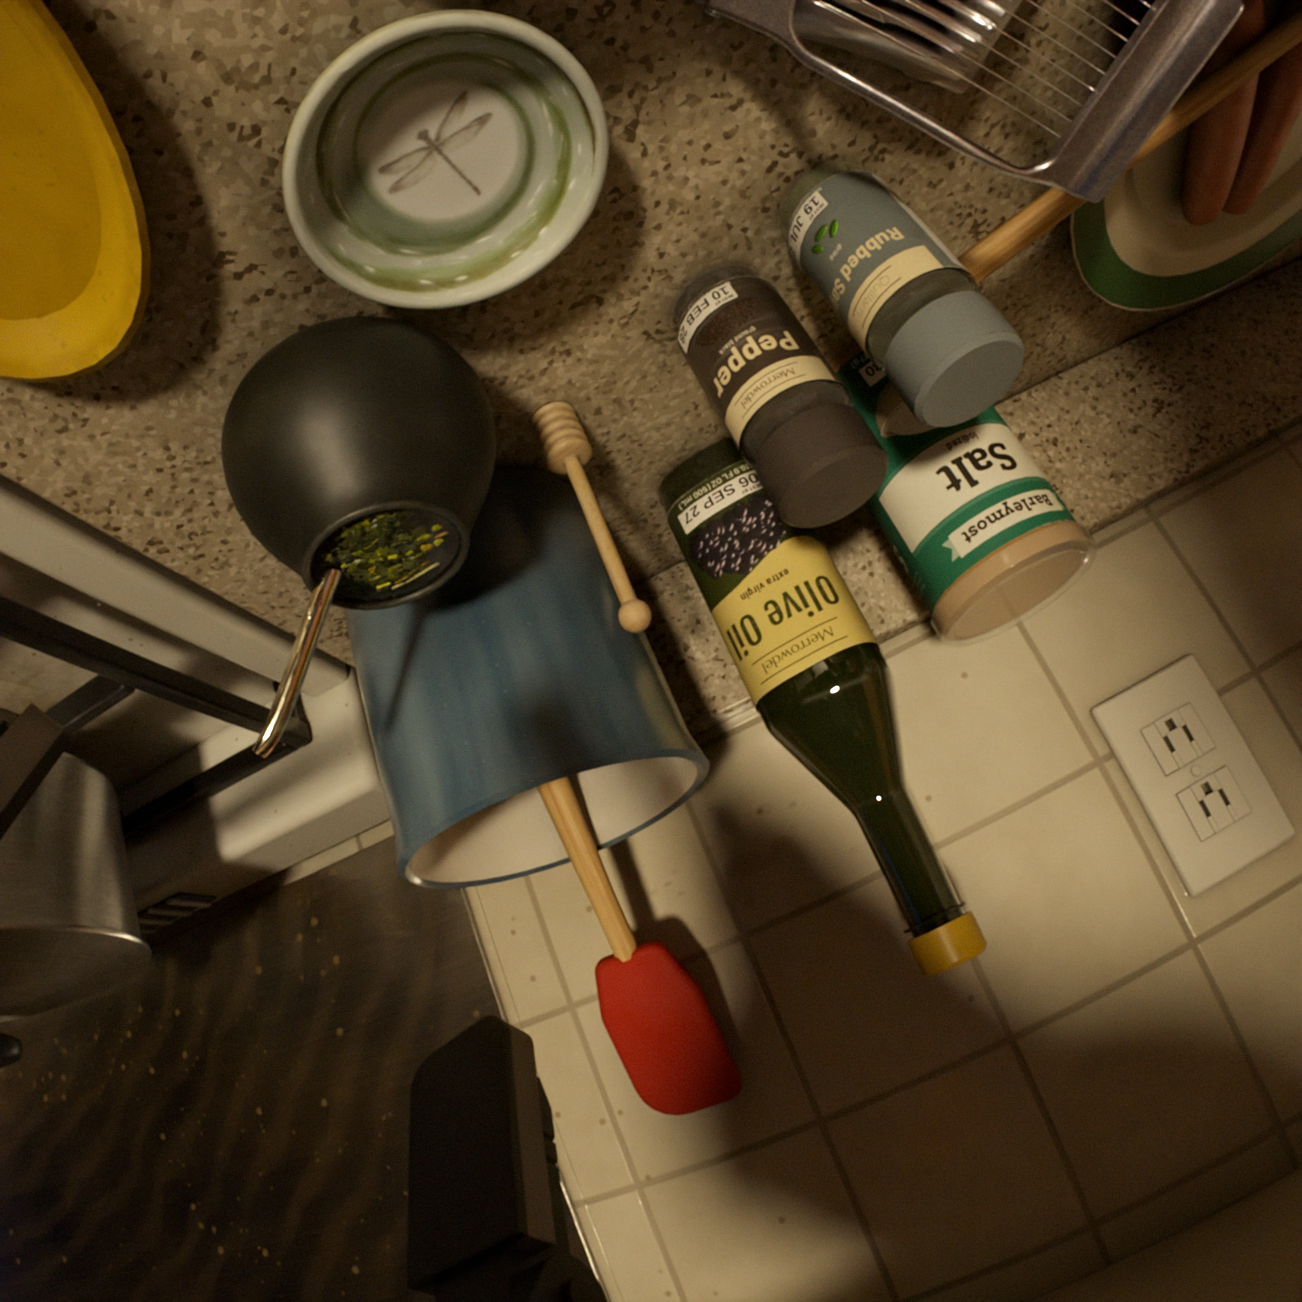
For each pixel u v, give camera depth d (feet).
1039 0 0.769
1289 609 1.284
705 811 1.506
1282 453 1.371
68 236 0.623
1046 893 1.279
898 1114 1.232
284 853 1.583
